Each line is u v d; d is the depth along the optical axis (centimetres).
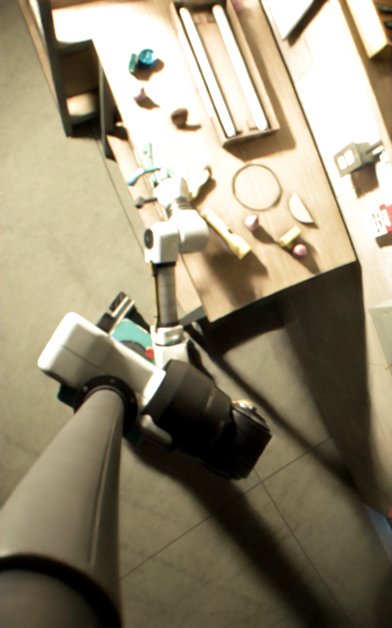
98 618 8.4
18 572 7.2
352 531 261.4
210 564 207.5
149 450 172.5
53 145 102.0
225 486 201.5
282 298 178.9
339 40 65.3
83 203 120.1
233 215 90.2
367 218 99.2
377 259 111.2
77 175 113.7
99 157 116.0
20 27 69.6
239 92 76.7
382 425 174.0
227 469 57.7
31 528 8.4
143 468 172.8
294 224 100.8
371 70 47.0
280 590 240.3
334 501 246.3
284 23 67.3
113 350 44.6
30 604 6.4
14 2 62.7
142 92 61.4
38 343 128.2
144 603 188.6
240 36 67.7
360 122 80.5
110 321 120.8
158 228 65.0
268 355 195.4
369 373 156.4
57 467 13.4
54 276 123.8
